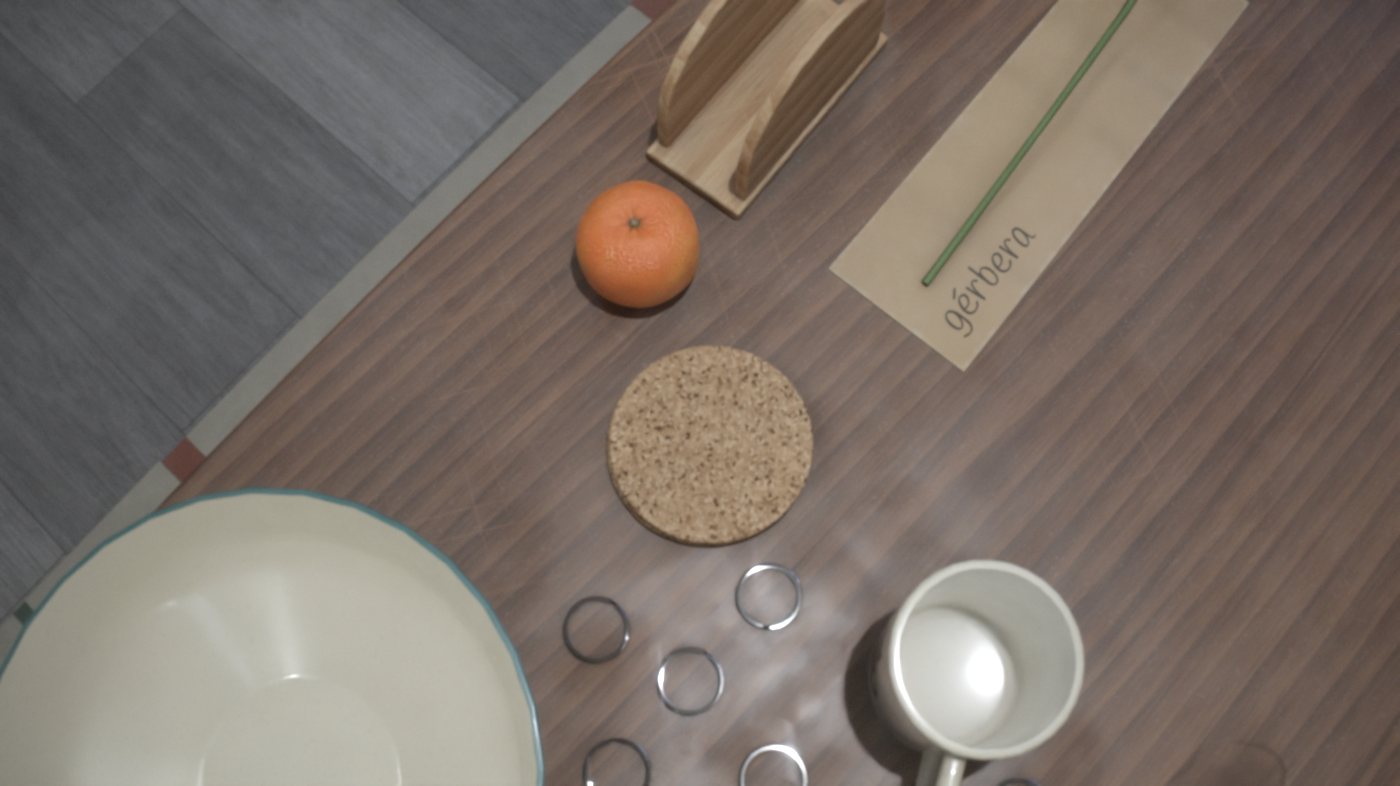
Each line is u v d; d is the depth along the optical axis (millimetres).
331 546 567
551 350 636
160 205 1480
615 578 604
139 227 1472
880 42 679
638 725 584
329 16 1557
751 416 615
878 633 597
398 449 621
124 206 1480
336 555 569
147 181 1490
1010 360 637
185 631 569
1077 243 656
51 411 1406
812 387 632
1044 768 580
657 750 581
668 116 629
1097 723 586
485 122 1513
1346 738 583
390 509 612
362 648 576
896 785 577
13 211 1478
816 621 599
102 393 1412
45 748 534
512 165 666
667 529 599
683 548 608
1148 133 675
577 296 645
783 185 663
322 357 634
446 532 610
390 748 572
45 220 1475
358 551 565
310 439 622
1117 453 623
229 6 1561
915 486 618
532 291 645
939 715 583
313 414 626
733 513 601
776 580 604
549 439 623
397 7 1560
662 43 688
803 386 632
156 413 1406
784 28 681
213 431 1396
